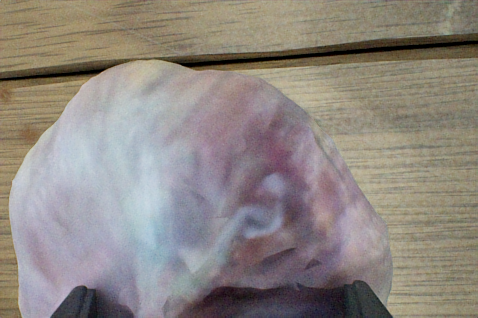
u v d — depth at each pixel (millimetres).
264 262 176
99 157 181
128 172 179
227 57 340
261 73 336
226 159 175
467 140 321
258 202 175
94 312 176
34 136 366
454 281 333
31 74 363
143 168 178
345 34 325
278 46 332
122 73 190
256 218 175
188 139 177
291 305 176
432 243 332
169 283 170
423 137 325
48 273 183
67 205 182
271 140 179
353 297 172
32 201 186
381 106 326
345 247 180
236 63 340
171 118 179
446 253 331
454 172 324
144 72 189
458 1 312
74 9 350
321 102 332
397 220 333
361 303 169
